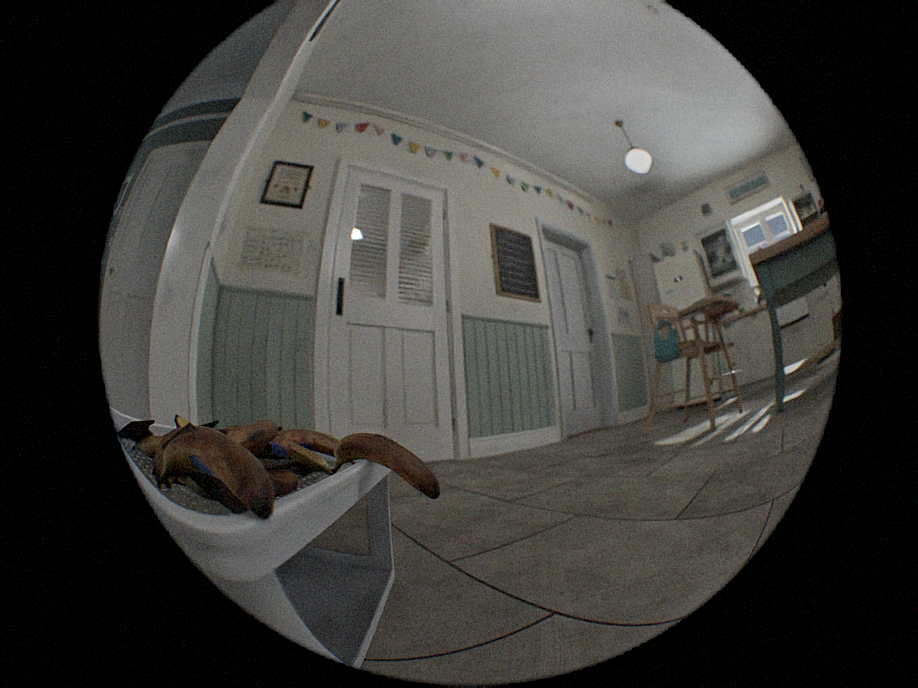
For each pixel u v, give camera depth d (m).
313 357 1.722
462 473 1.562
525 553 0.537
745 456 0.682
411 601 0.340
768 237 2.707
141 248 1.072
